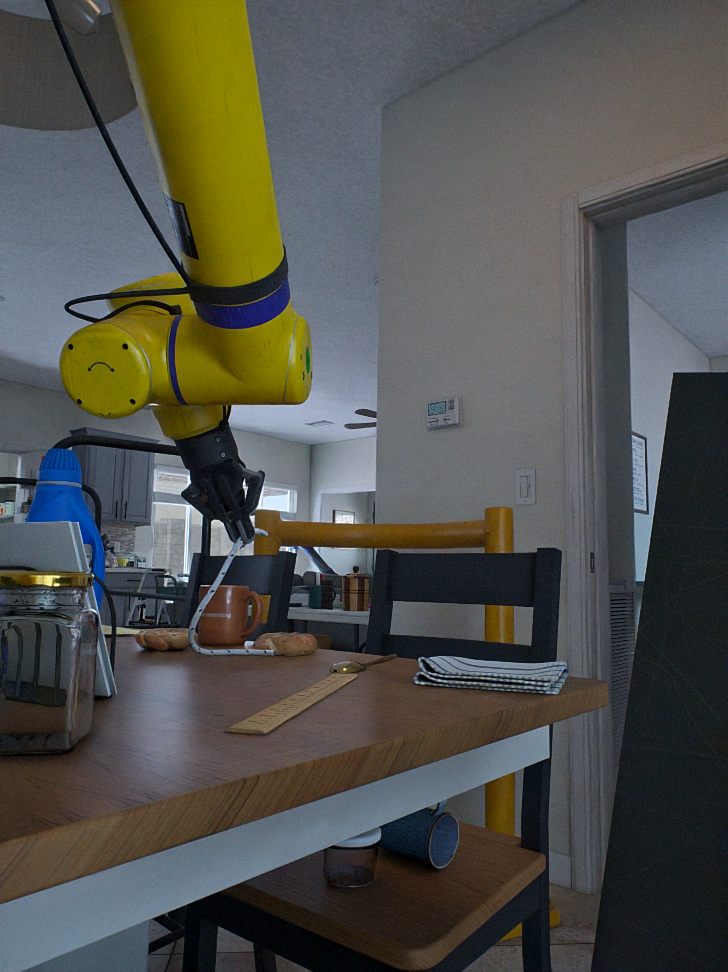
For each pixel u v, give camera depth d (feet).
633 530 9.085
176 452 7.222
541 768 3.706
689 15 6.810
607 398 8.686
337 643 16.766
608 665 7.095
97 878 1.298
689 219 12.071
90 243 13.345
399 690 2.396
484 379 7.888
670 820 0.575
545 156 7.673
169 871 1.413
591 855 6.600
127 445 6.924
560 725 6.925
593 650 6.839
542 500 7.289
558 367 7.323
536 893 3.571
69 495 3.046
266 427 29.773
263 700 2.160
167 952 5.425
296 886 3.149
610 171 7.171
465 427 7.986
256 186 1.986
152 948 4.369
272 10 7.757
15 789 1.242
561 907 6.284
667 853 0.574
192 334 2.458
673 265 13.838
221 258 2.089
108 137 1.782
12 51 4.281
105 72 4.245
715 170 6.532
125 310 2.794
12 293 15.826
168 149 1.858
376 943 2.700
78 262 14.176
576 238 7.288
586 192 7.257
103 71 4.252
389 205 9.073
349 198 11.591
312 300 15.921
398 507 8.487
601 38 7.385
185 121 1.786
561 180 7.519
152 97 1.762
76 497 3.069
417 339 8.558
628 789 0.597
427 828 3.343
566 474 7.099
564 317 7.286
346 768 1.536
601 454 7.297
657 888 0.576
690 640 0.580
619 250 9.331
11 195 11.685
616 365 8.988
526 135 7.855
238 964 5.275
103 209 12.083
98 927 1.294
